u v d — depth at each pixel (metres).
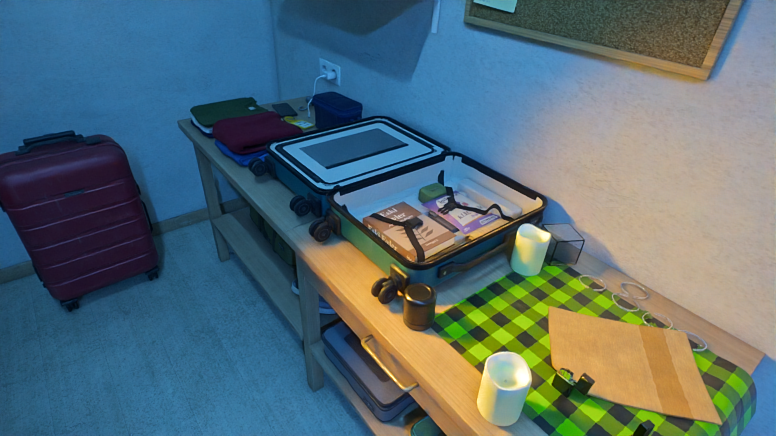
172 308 1.923
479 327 0.939
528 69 1.146
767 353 0.914
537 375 0.844
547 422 0.764
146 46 1.928
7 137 1.781
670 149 0.937
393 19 1.493
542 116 1.157
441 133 1.484
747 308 0.917
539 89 1.139
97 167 1.653
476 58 1.268
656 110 0.935
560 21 1.026
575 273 1.100
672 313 0.998
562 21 1.022
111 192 1.724
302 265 1.270
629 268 1.098
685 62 0.856
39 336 1.771
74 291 1.808
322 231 1.133
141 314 1.888
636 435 0.712
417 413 1.272
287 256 1.744
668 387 0.827
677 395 0.812
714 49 0.808
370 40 1.628
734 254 0.904
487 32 1.210
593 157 1.081
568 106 1.090
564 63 1.063
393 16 1.488
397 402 1.211
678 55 0.861
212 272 2.126
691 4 0.819
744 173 0.847
